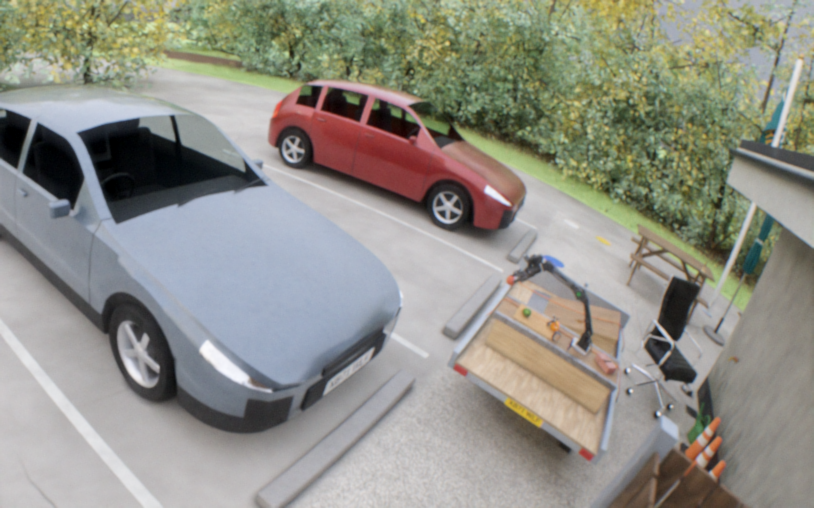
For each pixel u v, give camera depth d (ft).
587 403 6.949
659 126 20.667
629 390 8.940
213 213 10.251
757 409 4.473
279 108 22.908
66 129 10.833
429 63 38.765
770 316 4.913
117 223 9.905
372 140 19.220
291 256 9.354
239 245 9.416
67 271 10.956
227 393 7.506
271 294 8.420
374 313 8.733
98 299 10.057
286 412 7.763
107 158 16.157
